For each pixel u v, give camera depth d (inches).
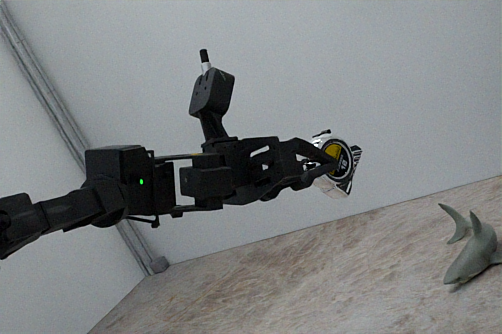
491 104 51.07
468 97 51.59
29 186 65.94
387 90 54.13
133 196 27.84
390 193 57.69
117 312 67.42
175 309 60.90
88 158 27.56
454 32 50.11
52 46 67.13
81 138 69.94
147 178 28.87
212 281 62.50
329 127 57.65
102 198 25.74
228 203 34.42
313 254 56.92
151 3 60.26
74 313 65.94
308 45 55.47
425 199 55.76
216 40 58.95
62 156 69.35
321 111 57.37
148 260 72.03
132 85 64.83
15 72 67.97
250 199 32.89
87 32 64.59
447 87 51.97
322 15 53.93
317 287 51.27
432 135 54.03
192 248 69.97
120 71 64.77
